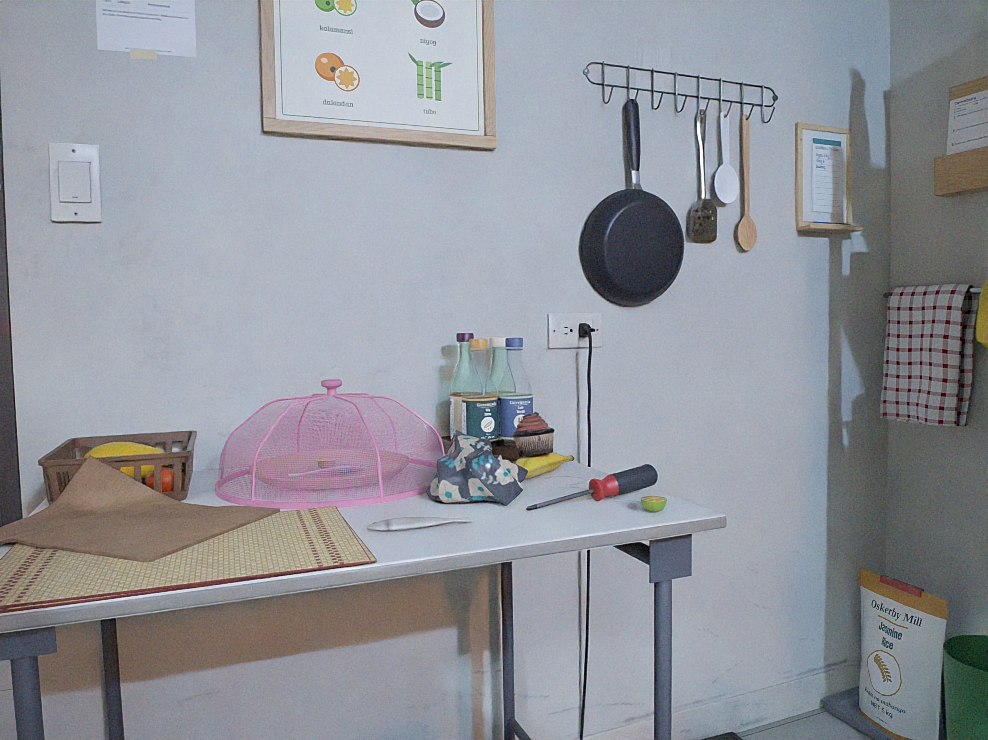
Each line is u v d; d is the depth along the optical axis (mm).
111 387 1149
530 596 1448
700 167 1552
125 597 620
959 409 1569
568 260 1444
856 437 1764
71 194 1103
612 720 1536
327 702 1304
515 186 1393
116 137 1133
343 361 1286
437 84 1318
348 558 703
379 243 1300
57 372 1119
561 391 1452
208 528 804
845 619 1781
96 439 1120
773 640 1695
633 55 1477
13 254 1088
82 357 1131
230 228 1205
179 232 1175
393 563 708
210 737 1230
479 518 864
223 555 717
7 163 1079
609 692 1530
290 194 1238
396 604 1344
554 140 1420
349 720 1321
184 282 1182
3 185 1078
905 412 1664
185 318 1185
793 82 1638
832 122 1688
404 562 712
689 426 1573
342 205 1272
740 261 1604
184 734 1214
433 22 1309
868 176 1739
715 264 1579
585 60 1437
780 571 1692
